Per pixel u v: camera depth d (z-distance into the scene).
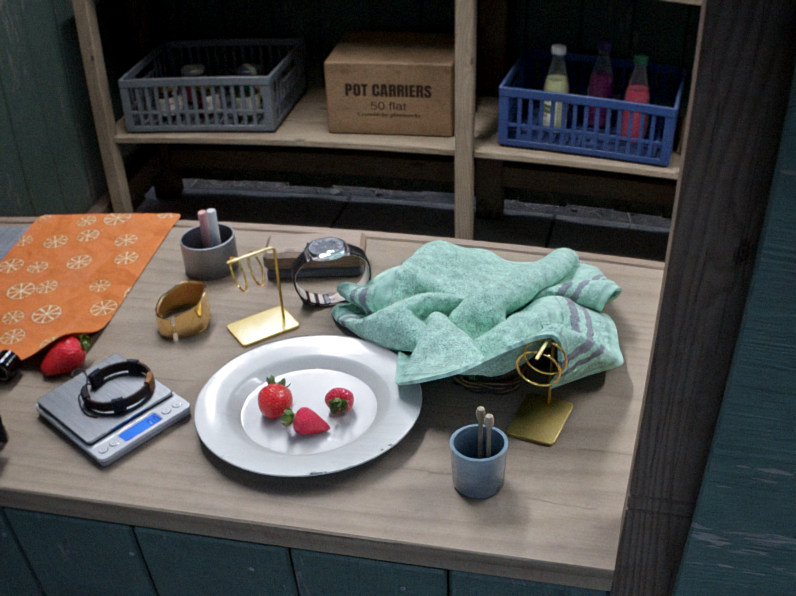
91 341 1.002
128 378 0.963
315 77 2.615
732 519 0.725
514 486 0.902
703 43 0.480
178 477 0.900
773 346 0.599
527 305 1.045
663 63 2.436
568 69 2.499
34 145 2.209
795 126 0.481
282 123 2.409
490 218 2.846
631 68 2.464
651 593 0.852
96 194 2.578
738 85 0.495
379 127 2.340
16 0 1.934
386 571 0.887
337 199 2.920
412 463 0.917
